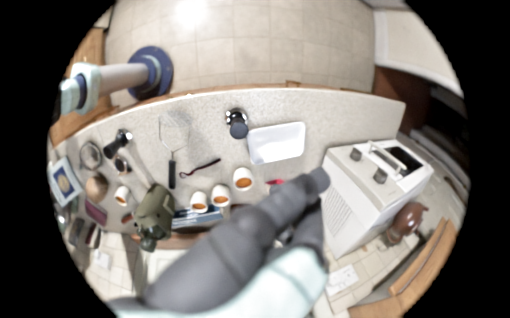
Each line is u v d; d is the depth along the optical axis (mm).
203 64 957
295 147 443
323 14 836
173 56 855
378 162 383
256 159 432
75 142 236
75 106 213
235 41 908
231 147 405
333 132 451
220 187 445
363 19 841
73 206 311
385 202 251
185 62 910
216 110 340
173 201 423
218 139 383
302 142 425
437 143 1548
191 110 325
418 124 1966
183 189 451
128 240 512
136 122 298
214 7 702
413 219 277
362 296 313
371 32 932
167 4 561
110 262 349
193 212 482
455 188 541
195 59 918
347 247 371
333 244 451
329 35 965
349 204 372
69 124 338
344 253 404
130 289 292
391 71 1233
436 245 160
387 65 1005
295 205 62
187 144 335
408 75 1285
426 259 157
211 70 998
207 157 406
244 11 771
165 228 346
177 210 495
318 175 81
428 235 327
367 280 368
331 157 446
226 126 368
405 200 305
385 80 1301
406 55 706
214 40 869
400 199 279
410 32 487
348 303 308
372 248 491
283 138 417
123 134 290
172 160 358
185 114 326
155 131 327
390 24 668
